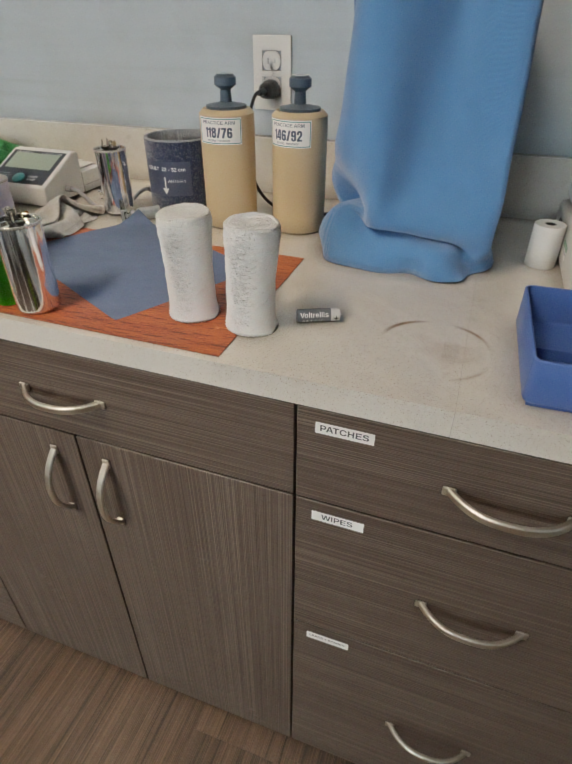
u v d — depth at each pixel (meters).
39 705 1.096
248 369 0.517
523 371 0.479
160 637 0.918
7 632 1.226
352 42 0.592
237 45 0.917
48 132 1.115
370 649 0.711
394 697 0.757
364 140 0.623
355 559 0.618
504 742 0.722
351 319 0.599
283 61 0.901
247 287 0.532
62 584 0.939
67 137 1.106
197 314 0.583
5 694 1.114
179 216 0.537
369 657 0.722
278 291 0.659
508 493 0.489
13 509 0.847
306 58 0.891
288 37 0.879
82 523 0.795
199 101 0.992
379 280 0.687
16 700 1.104
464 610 0.601
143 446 0.641
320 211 0.819
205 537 0.701
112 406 0.620
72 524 0.807
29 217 0.586
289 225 0.817
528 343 0.480
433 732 0.773
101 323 0.588
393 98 0.595
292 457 0.562
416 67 0.587
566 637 0.567
